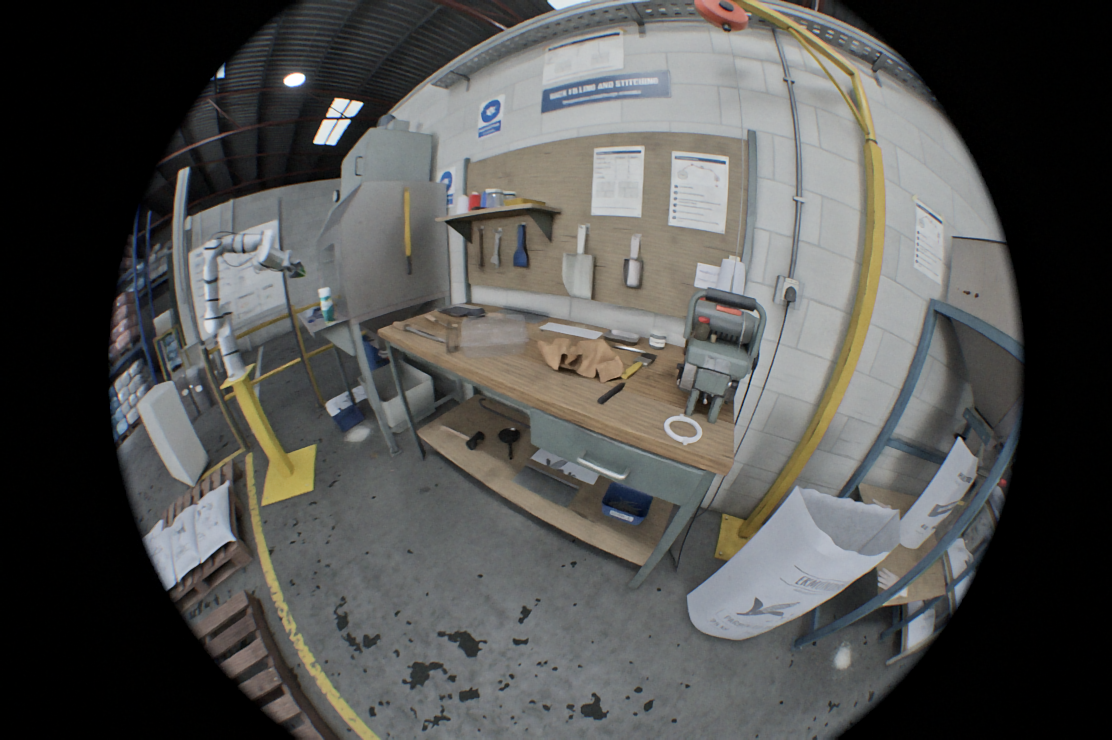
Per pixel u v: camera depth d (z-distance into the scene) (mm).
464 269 1458
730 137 579
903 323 432
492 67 823
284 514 824
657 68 557
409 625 613
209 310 441
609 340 1046
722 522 1144
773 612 411
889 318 477
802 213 579
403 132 980
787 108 398
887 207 325
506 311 1373
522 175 1048
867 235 404
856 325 519
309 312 1168
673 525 628
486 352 898
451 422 1547
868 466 613
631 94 673
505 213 1051
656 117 687
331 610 510
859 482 651
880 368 552
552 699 427
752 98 455
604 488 1174
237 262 781
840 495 743
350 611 556
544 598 846
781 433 902
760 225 691
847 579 248
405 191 1078
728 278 545
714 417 570
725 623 537
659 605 795
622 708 377
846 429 707
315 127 3208
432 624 650
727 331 572
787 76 297
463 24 1629
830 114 294
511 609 785
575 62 671
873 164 248
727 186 675
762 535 520
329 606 523
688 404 596
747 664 423
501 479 1194
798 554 365
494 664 546
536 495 1125
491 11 1413
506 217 1187
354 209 889
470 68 794
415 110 1190
